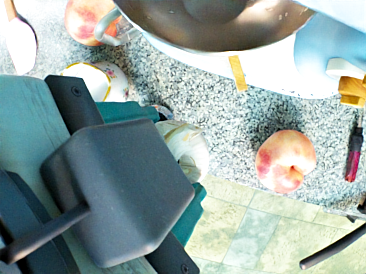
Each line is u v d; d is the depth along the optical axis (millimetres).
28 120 52
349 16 96
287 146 315
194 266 83
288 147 314
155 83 360
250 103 376
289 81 339
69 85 77
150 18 251
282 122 384
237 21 298
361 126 380
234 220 1366
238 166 386
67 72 256
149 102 362
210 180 1322
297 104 383
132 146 58
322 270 1488
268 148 330
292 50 334
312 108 386
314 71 313
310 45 303
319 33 284
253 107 377
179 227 107
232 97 372
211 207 1343
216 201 1341
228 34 288
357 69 225
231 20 302
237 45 273
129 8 194
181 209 62
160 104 364
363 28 103
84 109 79
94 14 266
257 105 377
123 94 310
